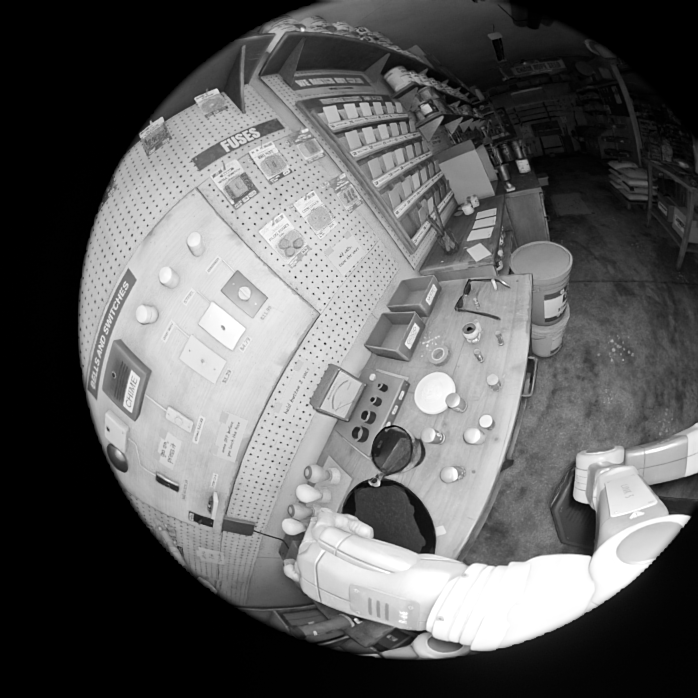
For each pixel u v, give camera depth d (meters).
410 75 0.563
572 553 0.277
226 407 0.310
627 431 0.552
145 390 0.122
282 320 0.450
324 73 0.336
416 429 0.447
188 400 0.228
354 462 0.461
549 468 0.732
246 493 0.292
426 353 0.589
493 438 0.342
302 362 0.510
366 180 0.621
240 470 0.305
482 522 0.608
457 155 0.953
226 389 0.318
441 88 0.932
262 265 0.396
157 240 0.145
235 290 0.340
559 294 0.735
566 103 1.972
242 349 0.361
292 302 0.471
